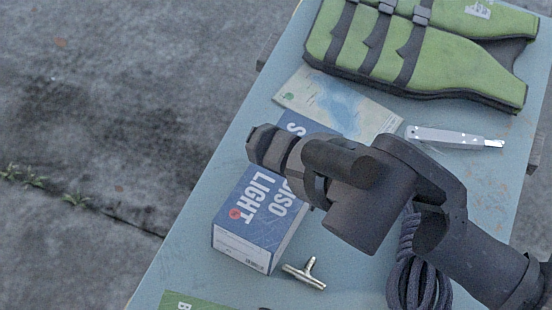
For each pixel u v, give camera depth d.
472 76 1.364
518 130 1.358
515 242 2.131
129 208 2.062
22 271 1.921
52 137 2.170
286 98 1.335
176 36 2.452
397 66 1.350
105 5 2.500
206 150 2.202
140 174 2.129
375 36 1.383
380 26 1.396
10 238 1.971
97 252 1.975
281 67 1.385
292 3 2.600
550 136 2.375
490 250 0.747
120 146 2.177
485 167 1.301
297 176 0.795
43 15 2.444
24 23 2.415
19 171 2.092
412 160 0.715
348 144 0.775
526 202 2.216
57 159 2.129
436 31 1.422
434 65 1.362
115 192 2.086
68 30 2.417
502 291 0.750
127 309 1.082
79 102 2.254
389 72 1.342
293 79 1.364
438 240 0.735
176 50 2.417
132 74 2.339
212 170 1.237
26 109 2.218
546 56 1.478
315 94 1.348
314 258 1.147
